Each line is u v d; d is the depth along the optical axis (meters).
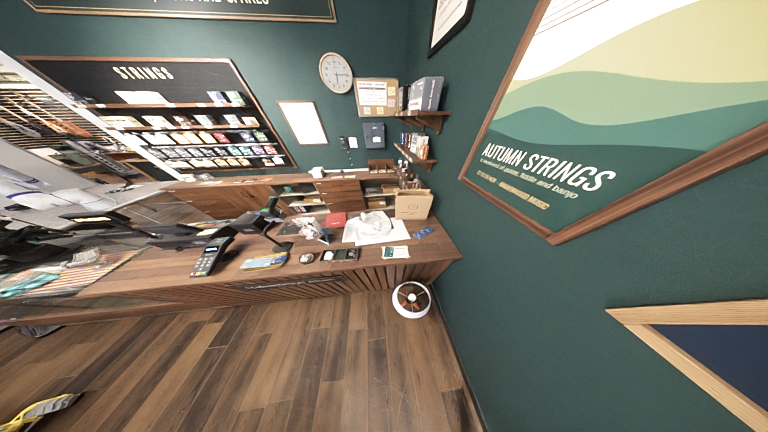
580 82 0.270
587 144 0.271
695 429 0.209
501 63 0.425
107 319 1.135
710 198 0.181
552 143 0.323
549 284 0.375
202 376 0.961
